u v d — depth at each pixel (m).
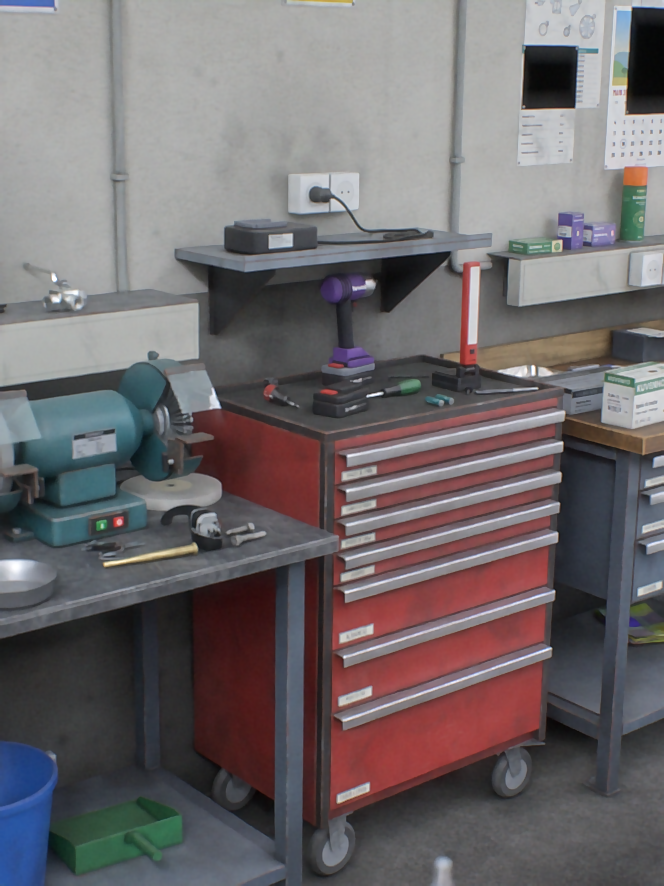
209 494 2.901
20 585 2.455
